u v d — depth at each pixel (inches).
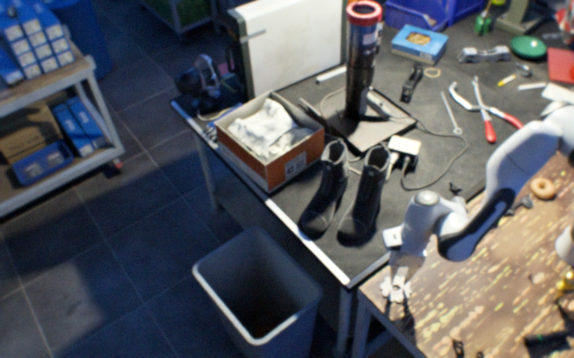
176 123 131.31
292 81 89.13
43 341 90.53
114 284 98.65
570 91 86.16
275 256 76.11
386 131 79.81
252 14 75.65
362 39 70.43
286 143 73.26
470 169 74.33
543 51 91.94
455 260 50.08
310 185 73.55
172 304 95.21
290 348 74.39
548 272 61.22
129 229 108.03
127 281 99.04
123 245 105.16
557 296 57.47
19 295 97.48
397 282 61.17
